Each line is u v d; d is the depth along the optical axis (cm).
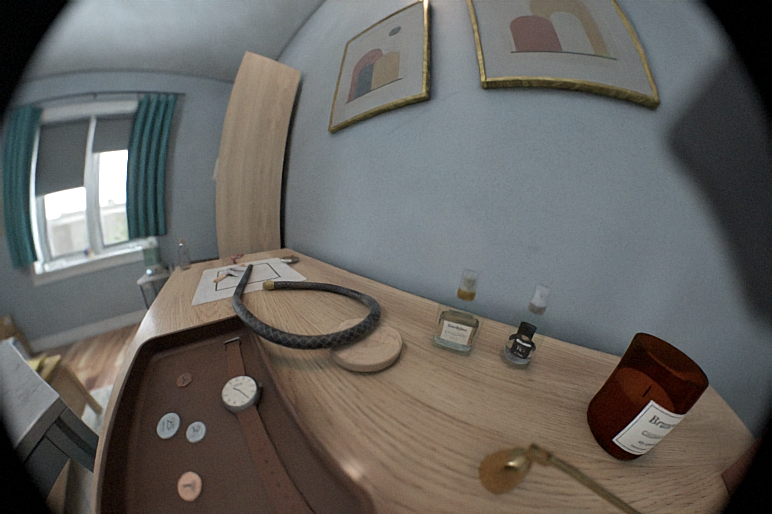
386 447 8.6
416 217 36.3
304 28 51.0
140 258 70.9
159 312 14.2
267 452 6.1
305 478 5.3
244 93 37.8
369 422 10.6
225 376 10.6
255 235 66.5
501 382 14.0
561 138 15.4
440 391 13.9
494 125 22.0
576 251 18.3
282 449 6.8
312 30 45.9
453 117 26.0
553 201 19.5
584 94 9.2
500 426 9.3
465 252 31.4
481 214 28.1
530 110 17.0
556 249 20.7
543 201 20.7
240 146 47.9
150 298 83.8
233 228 57.0
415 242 37.6
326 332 21.7
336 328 20.2
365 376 15.5
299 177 63.9
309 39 48.8
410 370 16.7
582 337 18.2
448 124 27.1
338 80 38.9
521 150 20.6
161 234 84.8
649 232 8.1
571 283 19.5
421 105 29.0
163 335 9.0
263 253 60.4
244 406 8.2
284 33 54.8
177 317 15.3
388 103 31.3
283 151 64.8
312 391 12.7
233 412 7.8
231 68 69.8
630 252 11.3
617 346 13.0
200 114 81.8
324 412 10.9
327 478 5.7
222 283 29.9
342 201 49.3
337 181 49.3
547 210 20.5
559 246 20.3
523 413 9.8
